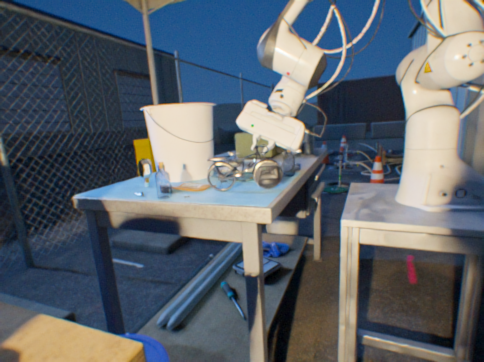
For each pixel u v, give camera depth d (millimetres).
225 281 1468
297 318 1411
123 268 2034
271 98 811
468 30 571
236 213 692
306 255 2057
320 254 1984
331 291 1611
